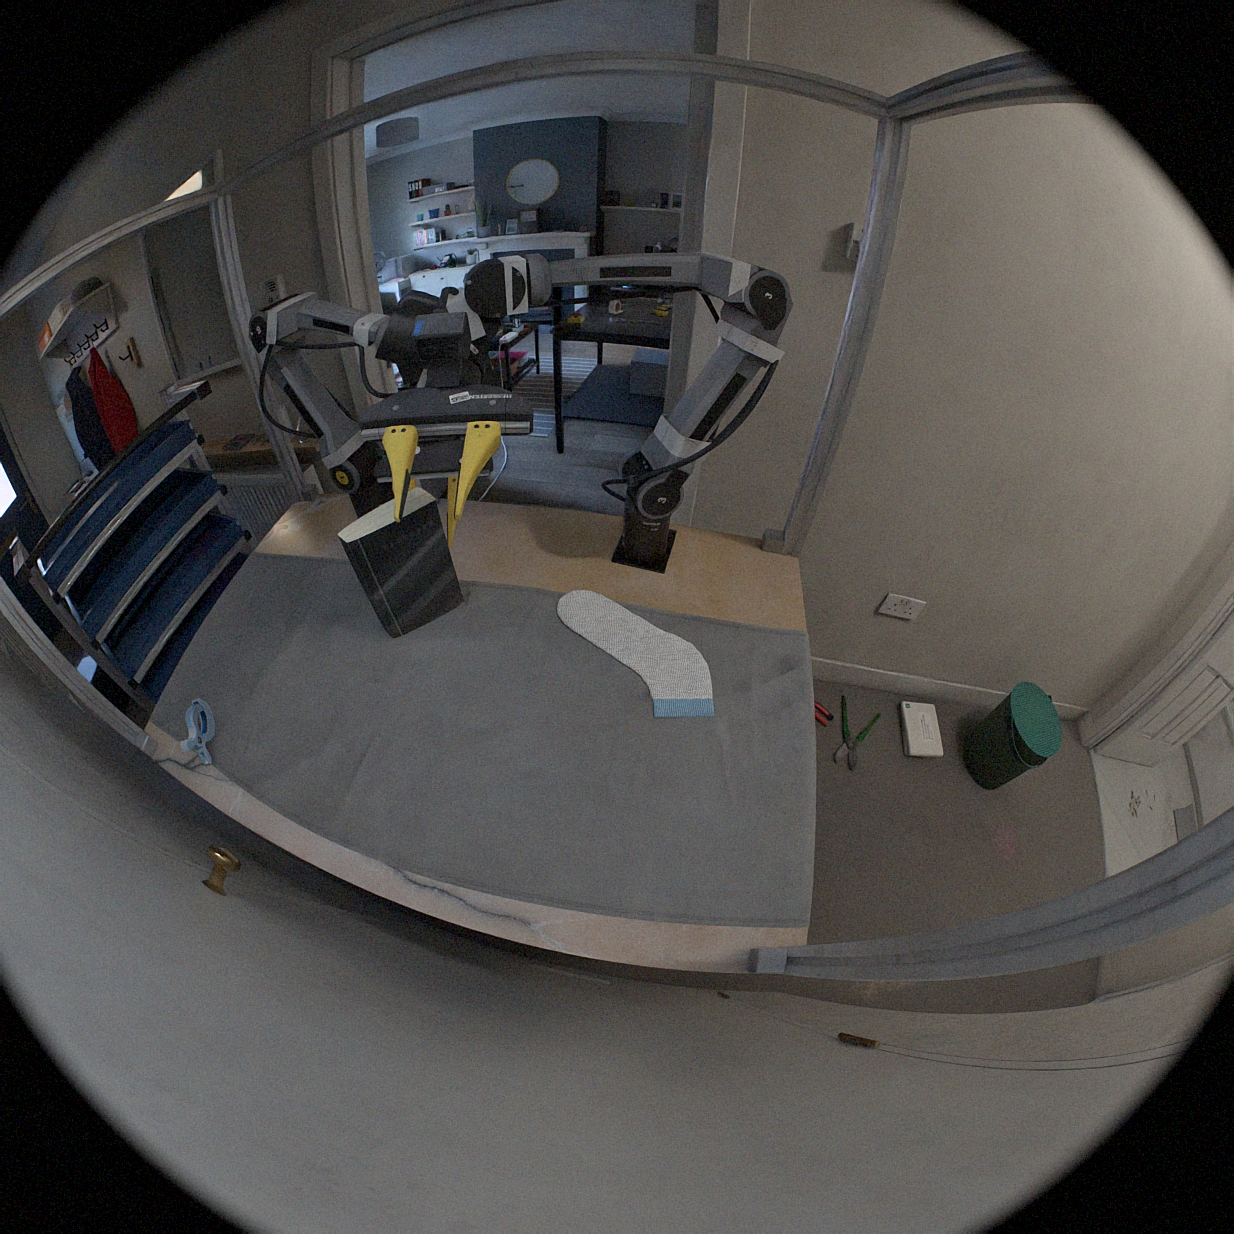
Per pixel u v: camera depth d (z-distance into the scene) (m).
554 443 2.575
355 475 0.597
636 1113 0.152
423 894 0.381
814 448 0.549
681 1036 0.377
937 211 0.441
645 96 1.808
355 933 0.478
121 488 0.605
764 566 0.677
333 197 0.575
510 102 1.834
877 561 1.170
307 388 0.517
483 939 1.054
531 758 0.483
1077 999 0.616
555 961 1.030
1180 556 0.653
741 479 1.089
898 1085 0.153
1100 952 0.055
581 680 0.546
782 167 0.488
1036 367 0.592
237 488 1.298
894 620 1.324
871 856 1.206
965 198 0.385
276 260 0.698
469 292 0.317
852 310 0.389
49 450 1.098
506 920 0.374
